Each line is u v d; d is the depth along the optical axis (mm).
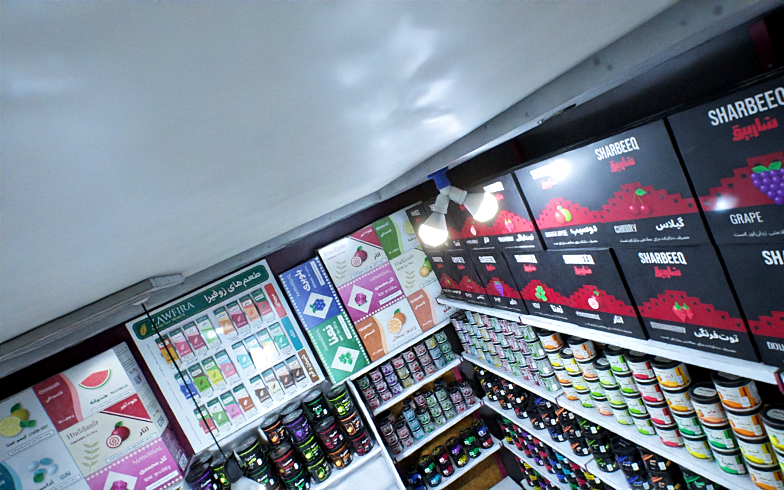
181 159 221
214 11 114
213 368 2217
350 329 2352
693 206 840
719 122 731
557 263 1316
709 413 1049
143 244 423
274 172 369
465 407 2543
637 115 1177
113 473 1928
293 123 250
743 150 717
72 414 1891
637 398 1288
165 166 220
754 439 970
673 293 983
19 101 113
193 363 2215
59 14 91
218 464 1991
